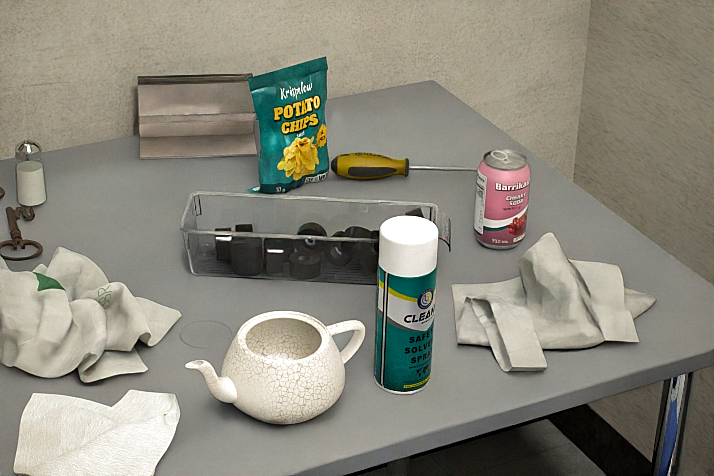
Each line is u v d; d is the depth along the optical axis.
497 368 1.764
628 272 1.959
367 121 2.321
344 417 1.675
